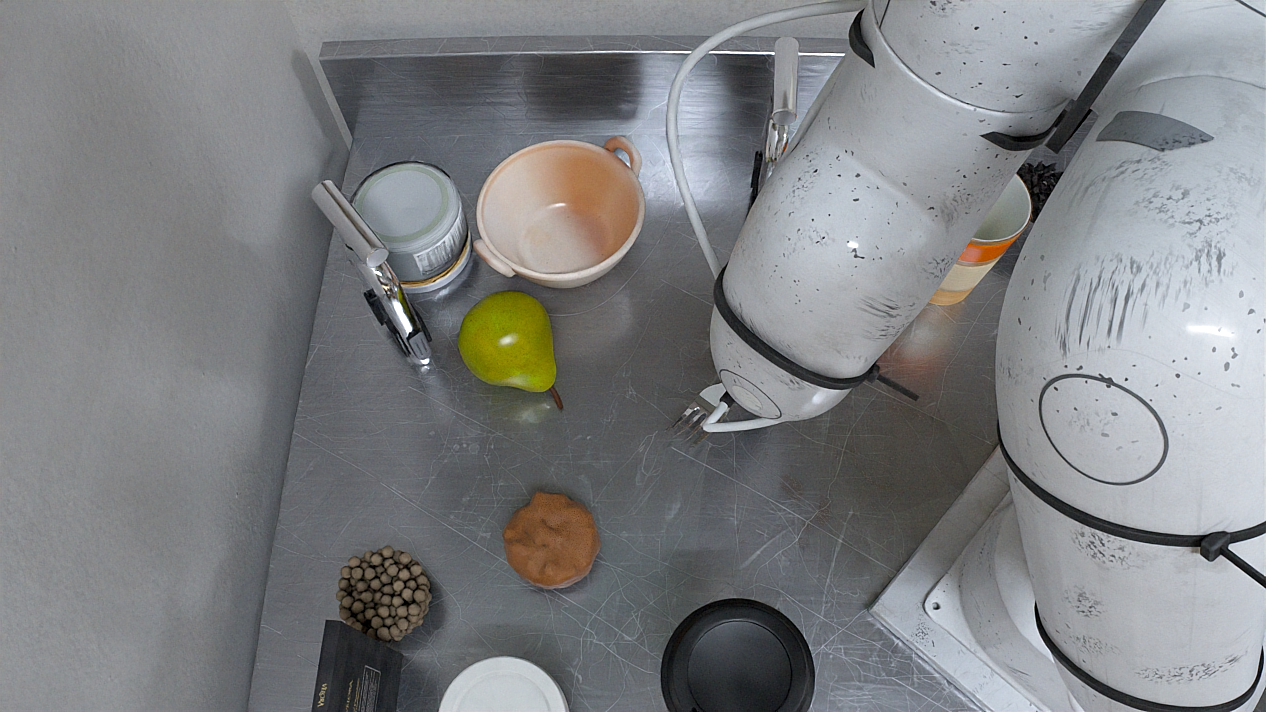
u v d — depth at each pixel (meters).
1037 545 0.260
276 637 0.596
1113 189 0.197
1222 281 0.176
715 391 0.664
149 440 0.515
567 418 0.664
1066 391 0.200
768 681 0.471
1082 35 0.237
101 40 0.451
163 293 0.530
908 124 0.298
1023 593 0.515
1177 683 0.259
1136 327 0.182
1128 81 0.231
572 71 0.711
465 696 0.523
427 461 0.651
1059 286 0.197
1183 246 0.180
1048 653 0.499
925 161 0.308
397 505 0.637
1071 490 0.219
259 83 0.656
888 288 0.332
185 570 0.556
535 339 0.630
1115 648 0.262
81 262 0.445
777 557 0.616
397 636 0.577
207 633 0.582
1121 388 0.188
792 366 0.376
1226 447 0.184
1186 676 0.254
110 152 0.467
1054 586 0.267
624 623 0.598
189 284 0.562
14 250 0.390
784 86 0.590
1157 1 0.216
